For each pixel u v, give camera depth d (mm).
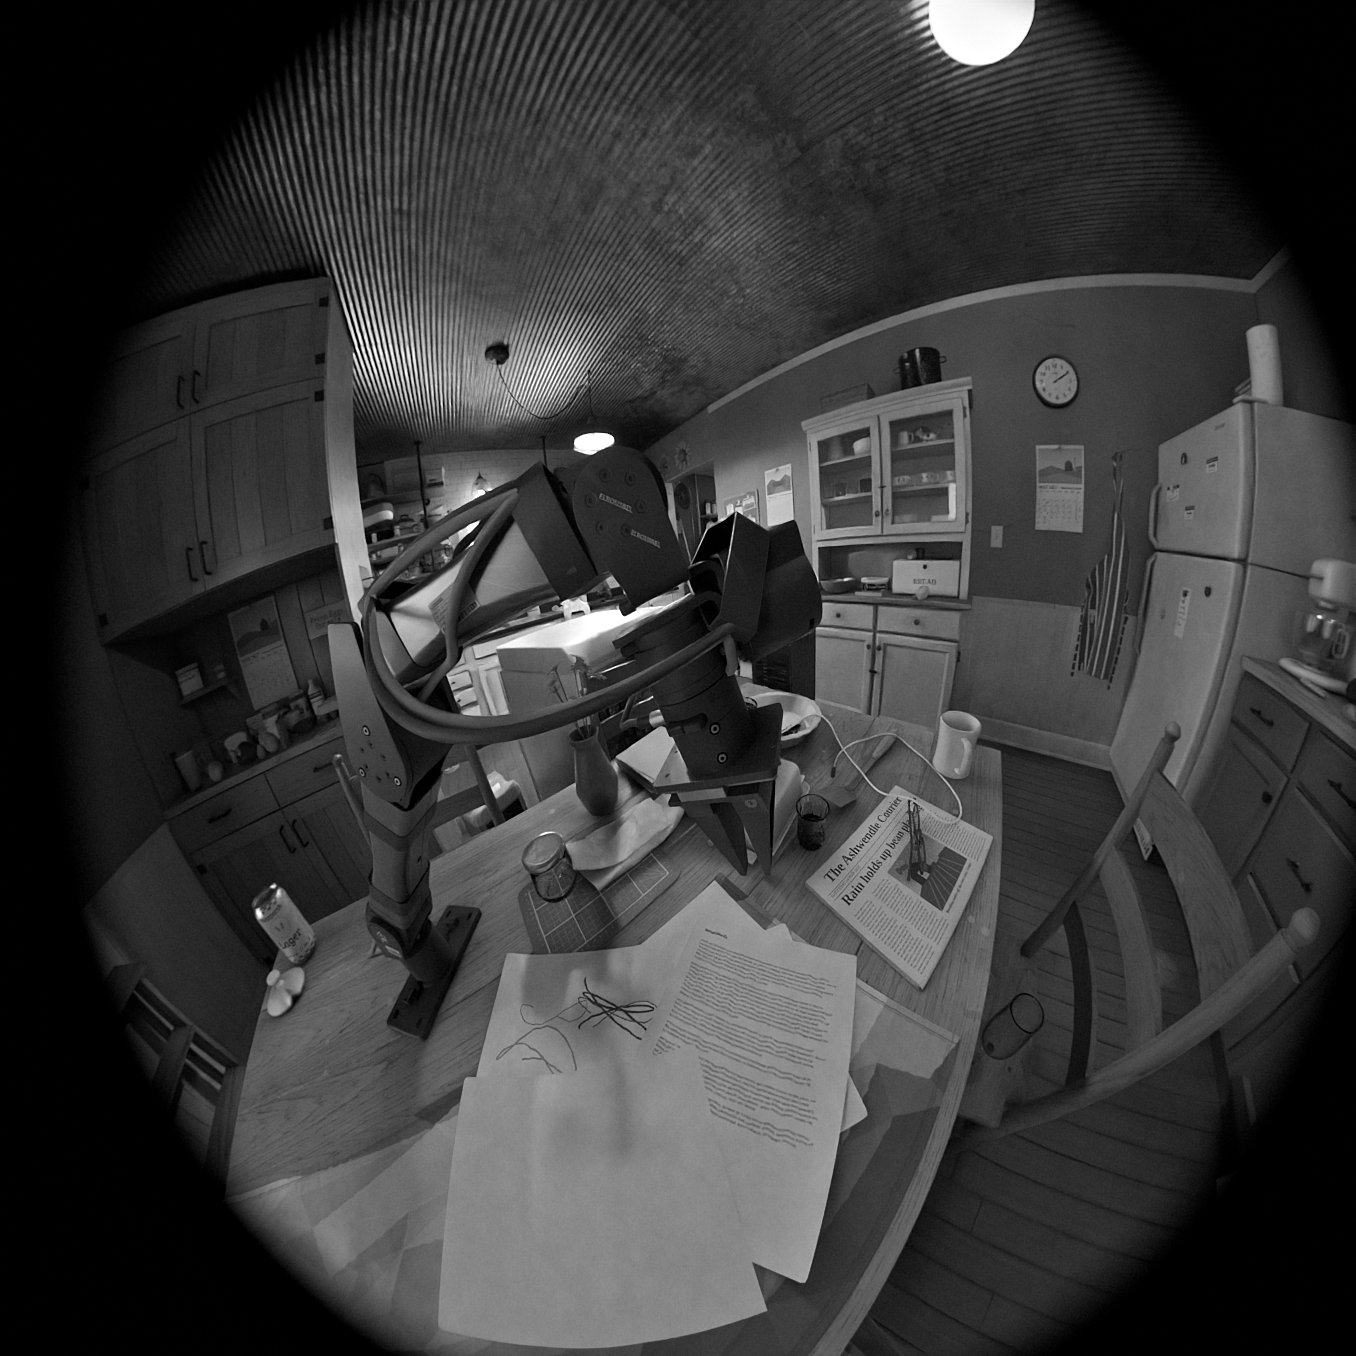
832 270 1090
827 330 1594
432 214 408
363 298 517
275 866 485
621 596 3539
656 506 149
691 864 445
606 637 1162
